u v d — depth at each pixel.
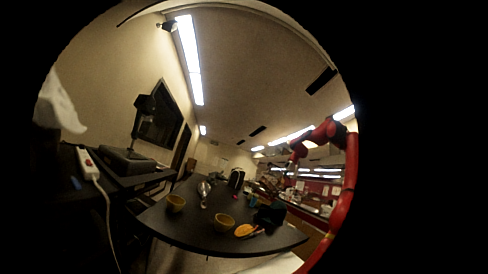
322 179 2.121
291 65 0.371
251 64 0.783
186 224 0.333
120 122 0.725
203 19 0.301
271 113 1.551
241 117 2.333
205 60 1.027
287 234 0.213
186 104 2.204
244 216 0.509
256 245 0.206
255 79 1.011
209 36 0.565
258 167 8.772
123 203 0.275
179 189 0.760
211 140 5.788
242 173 1.495
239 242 0.242
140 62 0.571
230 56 0.807
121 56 0.348
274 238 0.221
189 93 2.103
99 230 0.139
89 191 0.112
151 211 0.338
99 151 0.401
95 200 0.113
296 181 5.451
